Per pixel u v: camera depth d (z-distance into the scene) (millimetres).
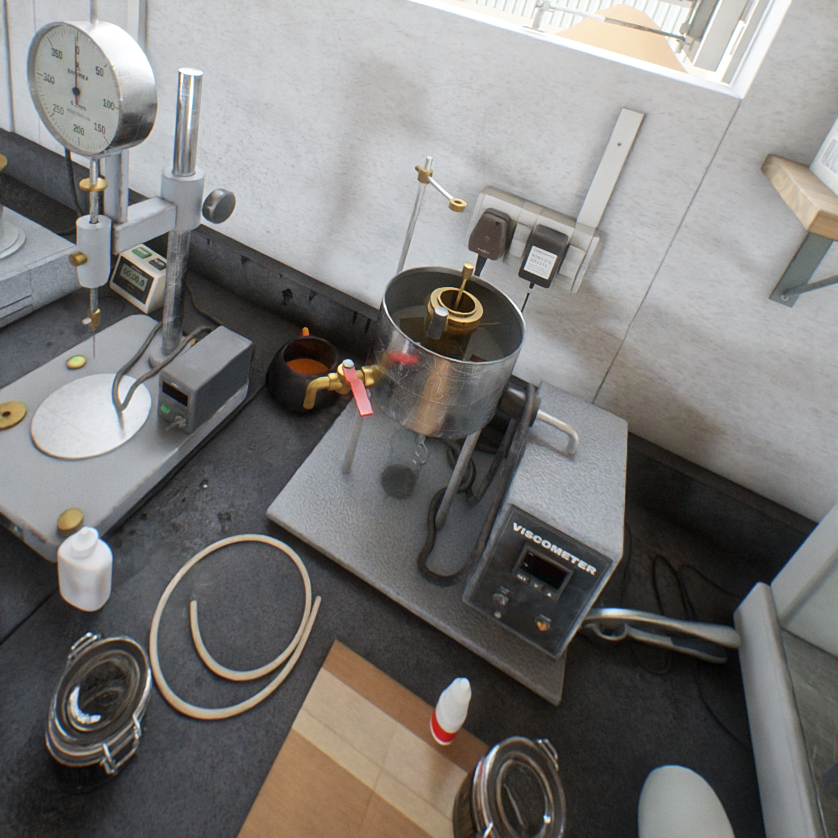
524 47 675
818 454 673
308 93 819
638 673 564
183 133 595
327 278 907
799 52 566
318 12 773
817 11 551
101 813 394
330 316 887
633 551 691
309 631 524
